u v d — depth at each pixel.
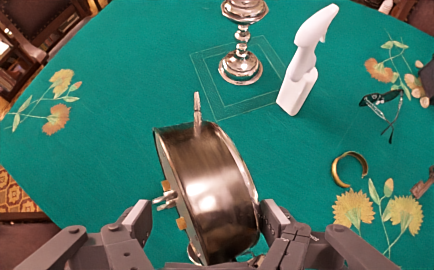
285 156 0.447
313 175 0.423
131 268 0.060
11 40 1.364
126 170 0.456
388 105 0.481
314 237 0.091
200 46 0.604
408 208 0.366
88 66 0.609
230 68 0.523
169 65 0.580
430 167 0.393
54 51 1.079
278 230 0.101
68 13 1.132
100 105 0.539
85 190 0.440
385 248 0.338
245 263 0.073
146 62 0.592
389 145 0.434
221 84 0.539
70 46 0.663
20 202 1.158
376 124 0.461
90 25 0.705
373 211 0.375
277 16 0.649
